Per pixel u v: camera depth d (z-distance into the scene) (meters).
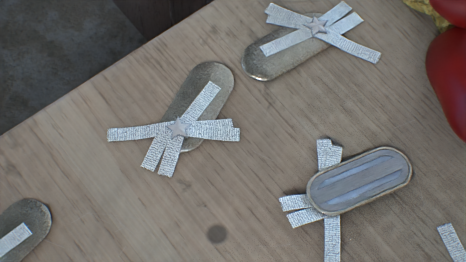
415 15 0.558
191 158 0.518
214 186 0.510
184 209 0.504
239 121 0.528
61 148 0.521
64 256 0.493
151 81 0.540
